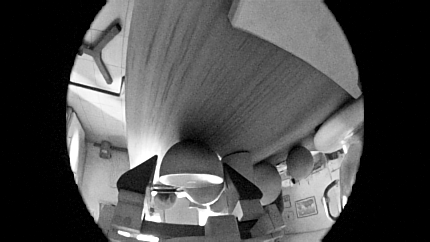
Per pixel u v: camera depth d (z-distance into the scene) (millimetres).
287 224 3404
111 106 1354
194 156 127
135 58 69
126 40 826
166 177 128
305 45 62
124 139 2035
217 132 161
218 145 195
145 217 89
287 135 212
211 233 76
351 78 88
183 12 55
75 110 1231
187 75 88
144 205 87
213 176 131
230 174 143
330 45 61
